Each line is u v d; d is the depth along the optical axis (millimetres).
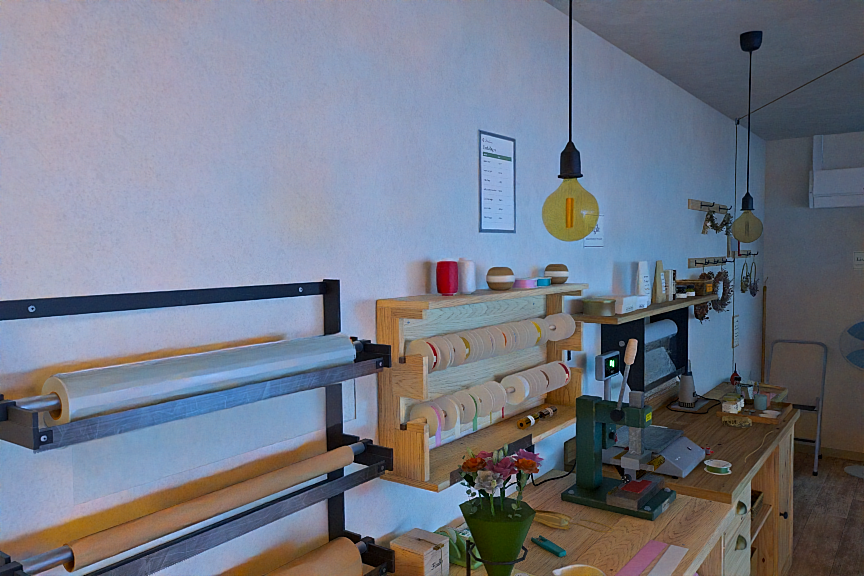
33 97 1074
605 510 2193
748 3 2535
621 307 2700
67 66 1115
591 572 1438
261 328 1449
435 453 1921
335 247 1624
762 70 3494
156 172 1245
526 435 2095
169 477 1282
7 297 1051
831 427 5657
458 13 2022
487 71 2162
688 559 1846
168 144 1263
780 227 5790
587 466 2305
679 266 3900
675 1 2496
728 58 3259
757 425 3220
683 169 3912
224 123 1361
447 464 1820
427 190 1918
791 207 5733
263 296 1433
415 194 1874
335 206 1621
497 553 1438
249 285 1420
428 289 1934
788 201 5744
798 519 4373
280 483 1322
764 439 2985
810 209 5653
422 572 1686
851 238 5498
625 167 3168
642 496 2145
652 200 3490
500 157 2233
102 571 1169
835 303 5588
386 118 1766
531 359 2425
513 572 1778
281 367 1289
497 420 2268
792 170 5714
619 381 3174
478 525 1429
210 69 1332
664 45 3029
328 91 1593
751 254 5249
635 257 3308
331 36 1597
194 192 1309
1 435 948
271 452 1480
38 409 969
